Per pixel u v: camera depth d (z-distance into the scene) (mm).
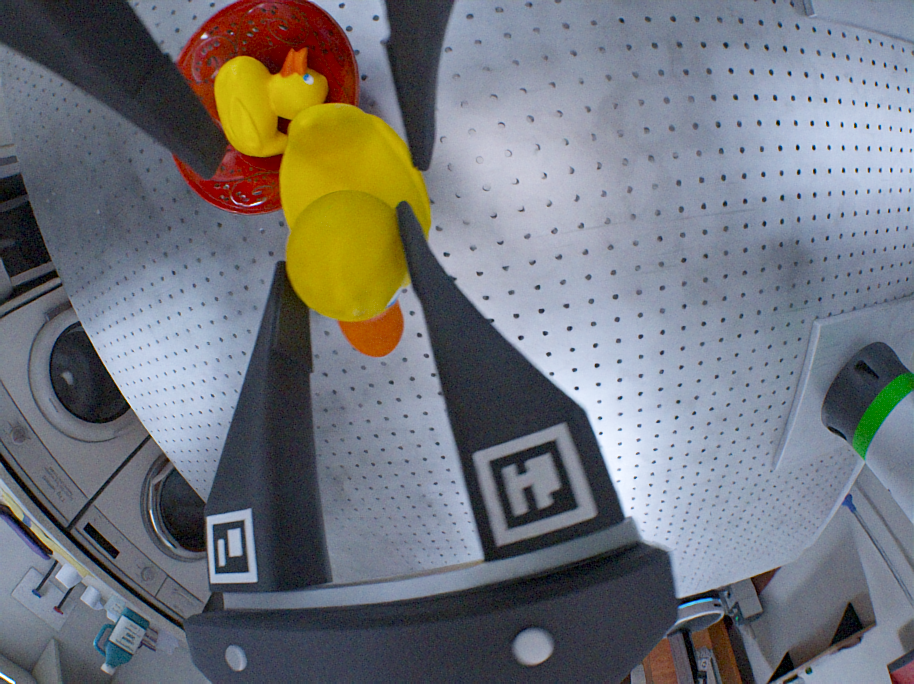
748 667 1705
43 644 586
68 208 327
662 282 320
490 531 58
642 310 336
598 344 359
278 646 50
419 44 50
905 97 155
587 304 340
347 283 102
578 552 59
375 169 126
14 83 222
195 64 208
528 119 274
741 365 352
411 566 619
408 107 67
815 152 226
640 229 298
